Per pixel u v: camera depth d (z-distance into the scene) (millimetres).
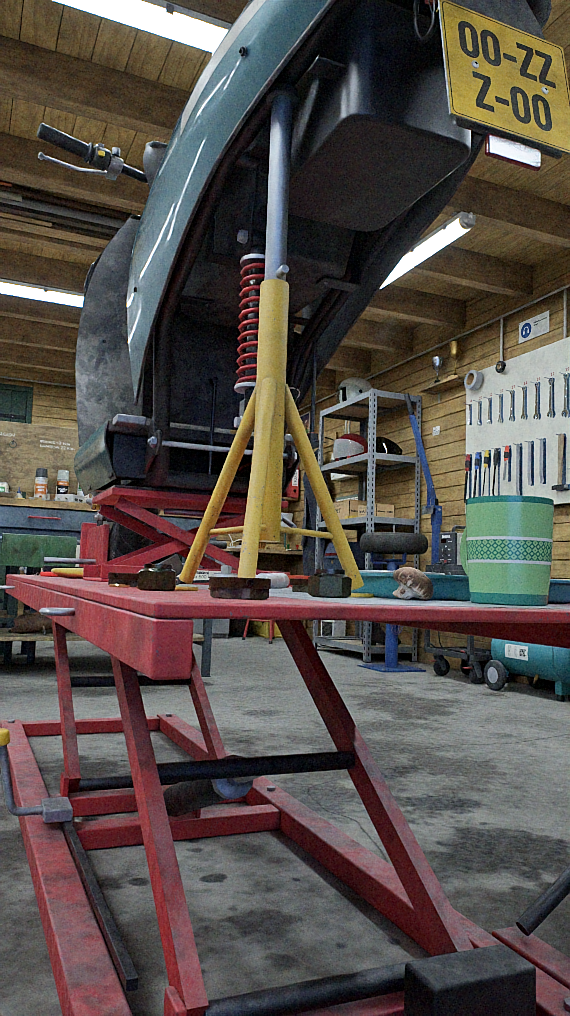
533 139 668
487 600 748
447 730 2651
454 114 634
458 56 654
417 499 5002
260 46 834
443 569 4141
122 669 1182
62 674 1853
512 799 1823
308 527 6337
